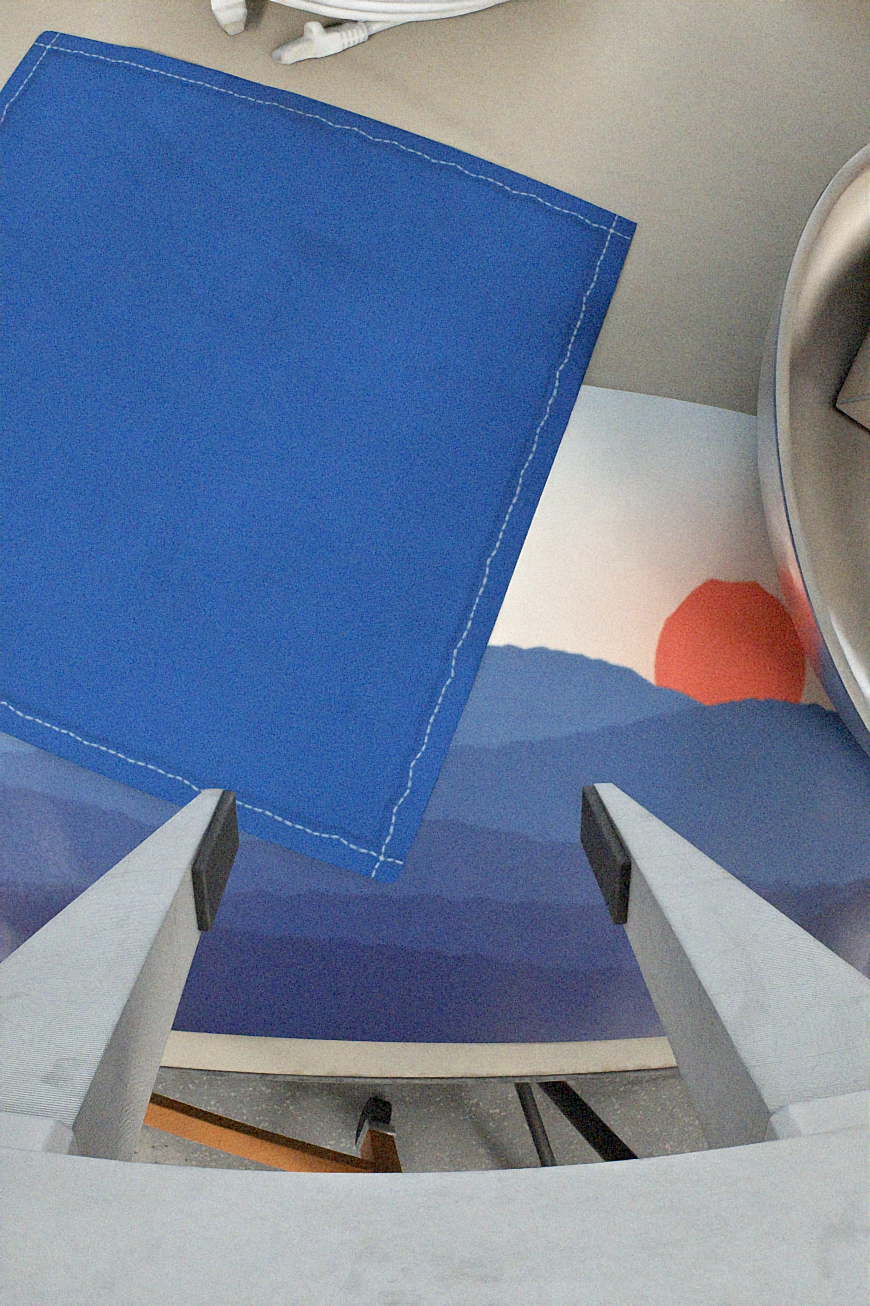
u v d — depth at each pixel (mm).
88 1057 91
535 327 298
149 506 279
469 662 289
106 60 283
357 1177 59
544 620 294
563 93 306
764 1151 59
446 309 294
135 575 277
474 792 288
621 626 297
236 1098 1135
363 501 287
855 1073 87
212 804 166
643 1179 58
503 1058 287
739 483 305
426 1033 283
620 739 295
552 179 303
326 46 285
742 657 302
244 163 288
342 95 295
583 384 301
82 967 110
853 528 300
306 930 280
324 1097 1150
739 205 313
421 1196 57
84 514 276
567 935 291
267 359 285
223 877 158
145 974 112
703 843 297
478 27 303
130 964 111
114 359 279
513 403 295
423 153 296
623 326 304
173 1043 273
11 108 278
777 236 314
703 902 128
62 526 275
